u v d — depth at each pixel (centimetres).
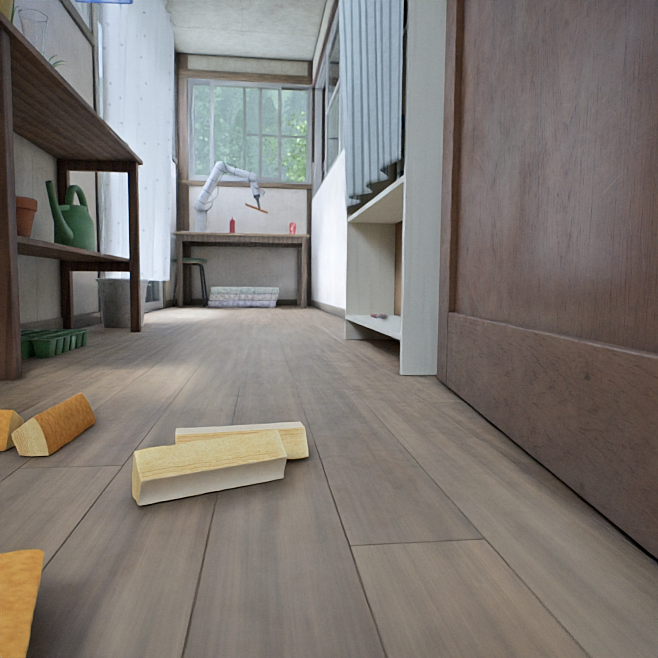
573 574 38.0
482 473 58.5
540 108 63.6
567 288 56.0
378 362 143.4
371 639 30.8
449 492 53.0
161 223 403.7
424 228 120.9
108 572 37.7
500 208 77.9
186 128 524.0
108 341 189.6
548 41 61.4
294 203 543.7
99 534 43.4
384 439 71.2
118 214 297.7
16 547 41.2
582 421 49.8
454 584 36.6
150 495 48.9
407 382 113.8
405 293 121.6
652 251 41.5
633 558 40.3
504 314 75.7
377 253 203.5
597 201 50.0
